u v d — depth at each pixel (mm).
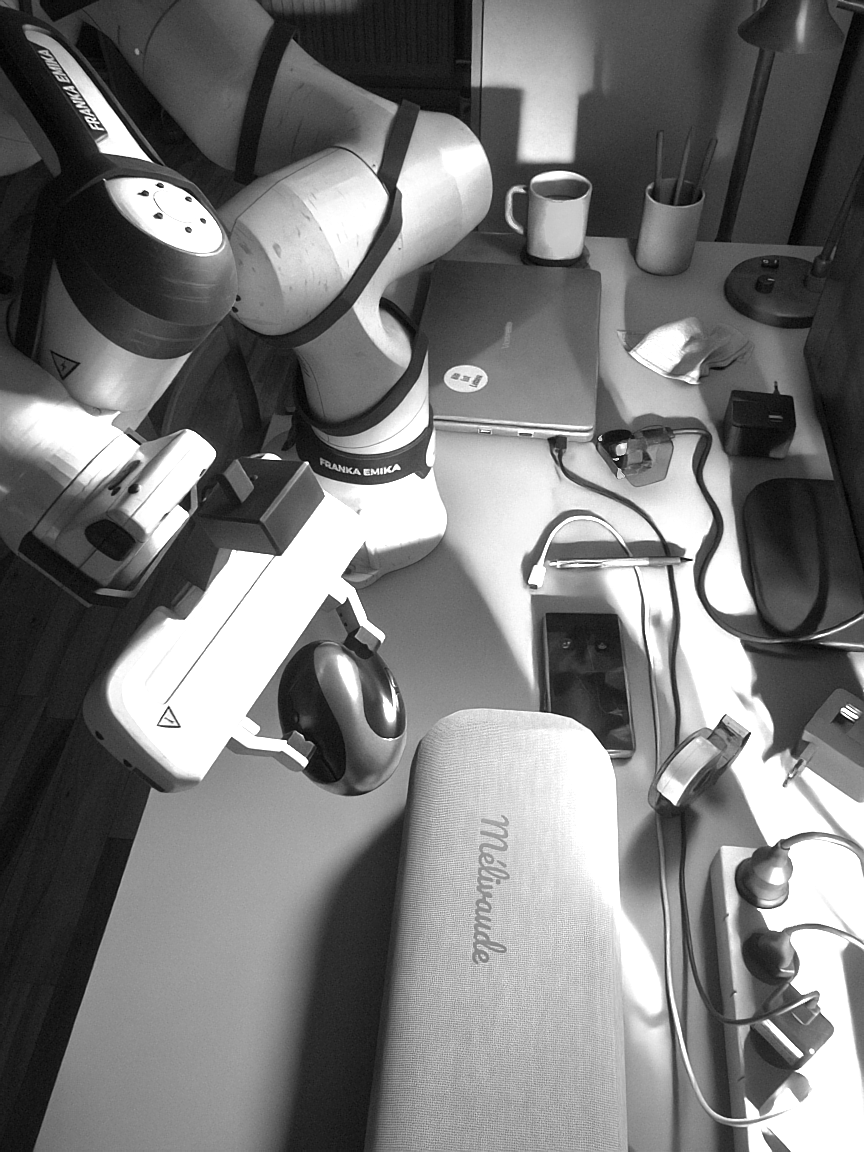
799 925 626
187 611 528
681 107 1577
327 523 593
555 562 957
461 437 1091
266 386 2338
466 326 1189
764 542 961
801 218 1727
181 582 1933
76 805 1615
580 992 597
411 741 834
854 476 865
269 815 790
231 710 527
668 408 1121
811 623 894
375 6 3008
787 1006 564
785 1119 573
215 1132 641
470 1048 577
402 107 744
